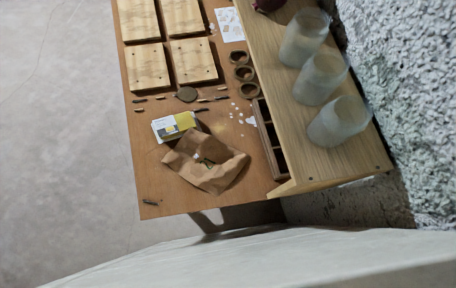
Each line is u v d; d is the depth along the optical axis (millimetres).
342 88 614
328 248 408
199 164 940
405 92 505
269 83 618
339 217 920
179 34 1115
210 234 1547
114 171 1805
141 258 780
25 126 1914
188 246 929
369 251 336
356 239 448
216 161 944
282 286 253
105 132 1898
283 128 581
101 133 1896
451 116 423
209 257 542
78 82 2033
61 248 1646
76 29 2198
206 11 1170
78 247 1647
